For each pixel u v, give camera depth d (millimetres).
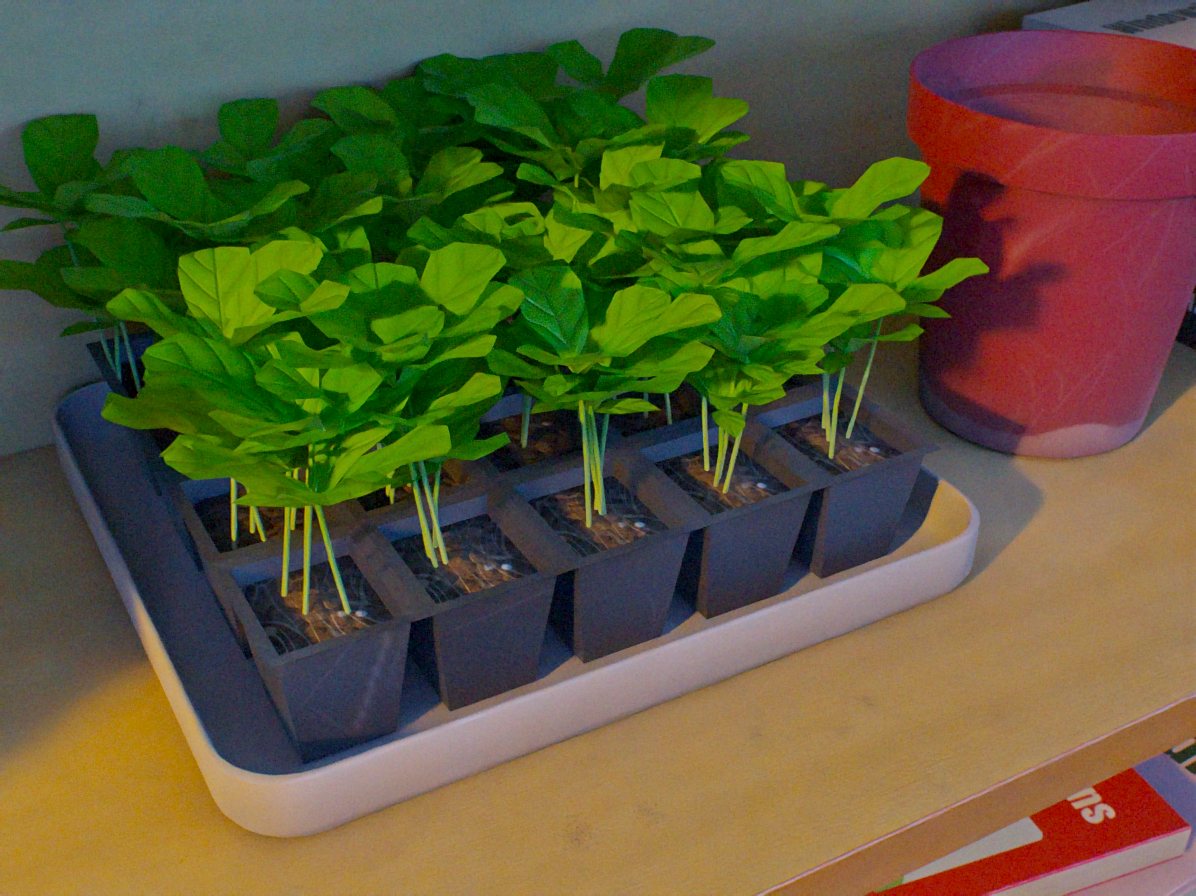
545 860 340
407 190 421
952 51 500
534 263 390
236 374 331
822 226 376
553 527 390
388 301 353
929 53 489
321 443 342
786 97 589
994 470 487
